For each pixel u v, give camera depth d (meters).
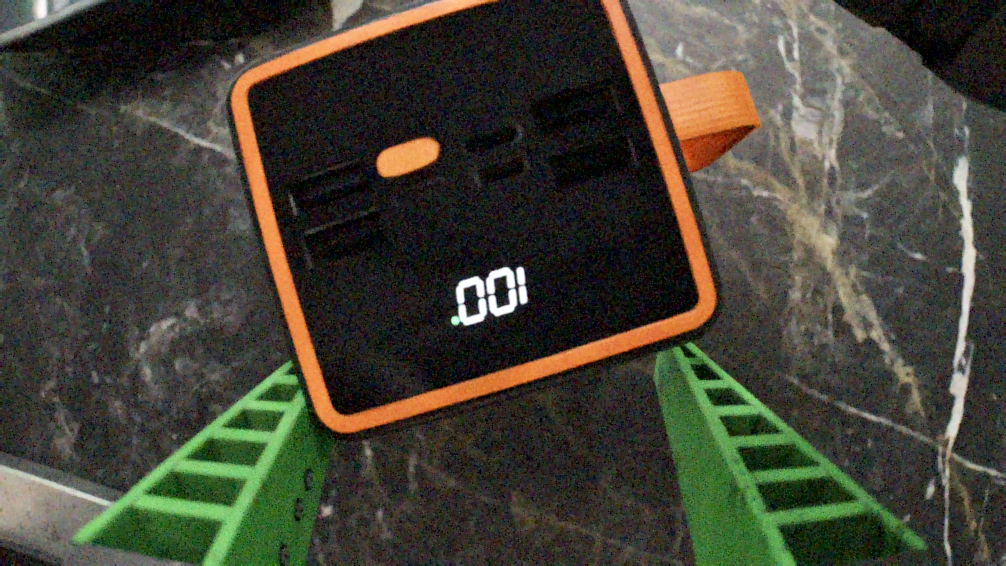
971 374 0.234
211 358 0.235
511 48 0.089
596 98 0.093
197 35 0.231
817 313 0.233
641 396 0.234
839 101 0.231
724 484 0.080
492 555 0.236
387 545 0.237
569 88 0.089
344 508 0.236
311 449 0.094
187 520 0.066
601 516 0.236
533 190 0.089
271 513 0.075
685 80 0.101
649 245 0.090
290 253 0.090
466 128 0.089
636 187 0.089
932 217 0.232
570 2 0.089
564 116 0.093
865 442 0.235
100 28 0.231
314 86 0.089
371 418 0.090
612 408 0.235
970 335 0.233
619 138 0.093
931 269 0.233
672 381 0.109
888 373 0.234
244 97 0.089
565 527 0.236
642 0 0.230
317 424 0.091
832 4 0.230
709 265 0.090
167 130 0.232
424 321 0.090
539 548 0.236
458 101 0.089
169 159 0.233
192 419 0.236
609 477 0.235
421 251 0.090
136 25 0.231
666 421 0.112
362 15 0.231
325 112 0.089
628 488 0.235
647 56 0.090
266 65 0.089
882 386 0.234
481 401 0.091
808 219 0.232
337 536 0.237
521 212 0.090
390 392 0.090
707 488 0.087
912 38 0.098
